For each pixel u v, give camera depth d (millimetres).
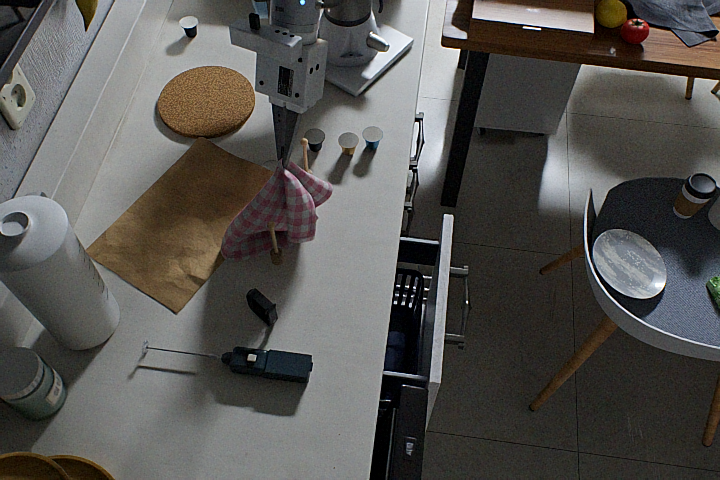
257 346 1007
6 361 883
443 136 2326
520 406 1816
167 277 1067
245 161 1181
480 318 1955
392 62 1324
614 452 1753
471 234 2111
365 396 967
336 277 1071
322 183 1057
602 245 1460
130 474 906
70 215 1100
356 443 931
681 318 1406
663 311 1415
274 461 917
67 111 1134
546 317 1959
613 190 1585
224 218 1128
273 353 974
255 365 964
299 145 1217
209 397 964
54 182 1054
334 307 1043
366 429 942
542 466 1732
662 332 1242
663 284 1435
